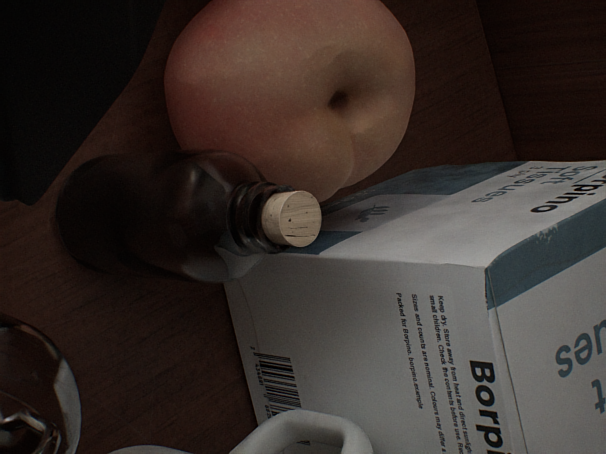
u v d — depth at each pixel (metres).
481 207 0.419
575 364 0.387
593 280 0.393
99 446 0.418
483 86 0.544
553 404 0.381
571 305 0.385
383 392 0.403
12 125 0.060
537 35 0.526
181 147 0.416
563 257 0.382
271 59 0.380
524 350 0.370
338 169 0.396
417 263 0.376
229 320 0.454
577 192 0.411
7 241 0.393
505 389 0.366
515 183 0.446
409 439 0.401
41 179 0.067
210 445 0.449
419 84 0.517
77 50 0.063
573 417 0.388
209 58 0.389
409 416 0.398
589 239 0.391
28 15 0.056
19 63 0.058
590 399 0.394
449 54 0.529
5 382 0.255
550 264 0.377
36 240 0.400
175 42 0.412
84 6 0.061
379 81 0.394
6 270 0.393
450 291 0.369
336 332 0.412
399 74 0.398
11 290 0.395
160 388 0.434
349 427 0.402
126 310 0.424
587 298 0.391
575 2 0.505
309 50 0.381
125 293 0.424
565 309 0.383
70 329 0.410
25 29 0.057
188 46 0.398
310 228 0.344
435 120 0.524
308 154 0.388
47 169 0.068
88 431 0.415
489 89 0.546
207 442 0.448
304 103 0.384
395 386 0.398
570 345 0.385
